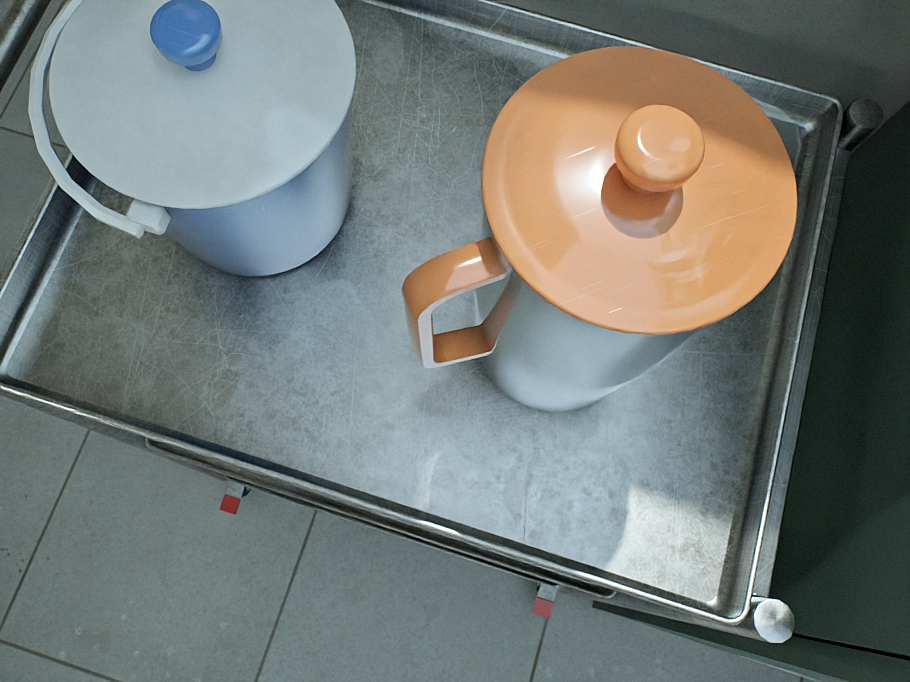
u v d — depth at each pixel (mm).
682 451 512
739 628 477
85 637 1184
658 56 330
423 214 555
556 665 1189
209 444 505
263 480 821
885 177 587
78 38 416
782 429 488
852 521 483
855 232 610
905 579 413
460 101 582
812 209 546
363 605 1207
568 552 493
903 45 543
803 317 509
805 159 575
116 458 1261
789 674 1194
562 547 493
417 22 601
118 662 1176
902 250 526
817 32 556
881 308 530
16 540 1221
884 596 427
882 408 489
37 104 419
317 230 501
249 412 513
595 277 299
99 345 523
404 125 575
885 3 516
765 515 472
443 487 502
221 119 398
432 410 516
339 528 1238
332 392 518
